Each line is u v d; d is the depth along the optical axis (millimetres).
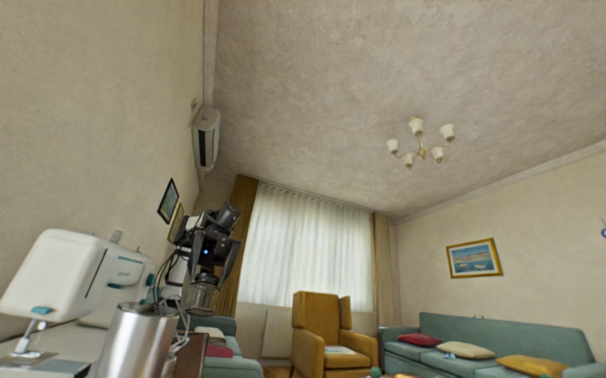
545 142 1814
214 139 1991
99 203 755
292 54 1467
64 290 269
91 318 449
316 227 3403
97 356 316
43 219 512
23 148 414
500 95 1480
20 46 351
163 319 283
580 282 1639
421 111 1759
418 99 1655
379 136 2129
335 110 1906
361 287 3265
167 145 1330
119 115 738
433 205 3392
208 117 1819
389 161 2485
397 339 2719
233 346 1707
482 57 1264
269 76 1658
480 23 1096
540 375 1296
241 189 3041
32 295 252
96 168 689
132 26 646
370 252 3571
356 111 1881
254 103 1939
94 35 512
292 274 2993
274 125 2186
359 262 3482
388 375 1384
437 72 1419
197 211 2973
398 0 1075
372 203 3600
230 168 3094
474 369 1628
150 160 1132
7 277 438
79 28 462
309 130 2195
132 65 719
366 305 3197
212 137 1936
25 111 397
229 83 1754
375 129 2049
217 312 2292
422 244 3486
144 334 260
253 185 3140
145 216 1259
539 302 1866
